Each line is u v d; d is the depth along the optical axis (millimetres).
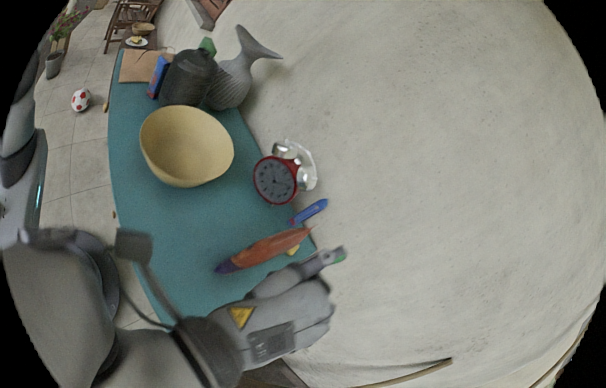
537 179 195
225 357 84
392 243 428
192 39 716
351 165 444
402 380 399
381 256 449
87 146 643
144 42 767
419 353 425
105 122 787
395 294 445
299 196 544
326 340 630
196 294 252
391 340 475
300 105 477
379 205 428
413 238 397
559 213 152
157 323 79
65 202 451
